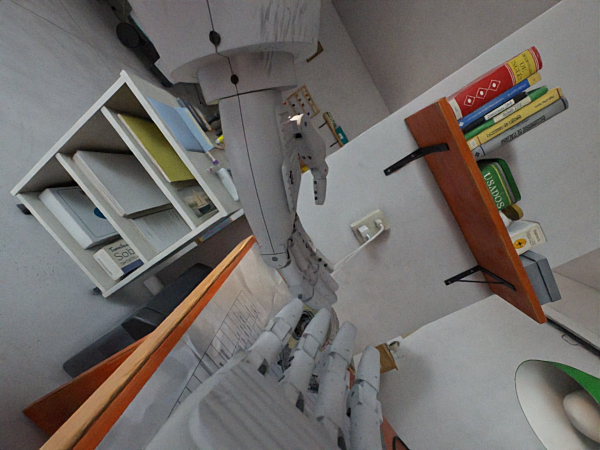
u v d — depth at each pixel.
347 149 0.730
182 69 0.098
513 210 0.652
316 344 0.128
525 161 0.691
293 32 0.088
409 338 2.360
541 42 0.608
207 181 0.591
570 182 0.695
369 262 0.829
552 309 1.742
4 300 0.565
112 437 0.095
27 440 0.481
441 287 0.830
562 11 0.585
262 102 0.103
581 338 1.523
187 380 0.138
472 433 1.470
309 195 0.782
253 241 0.345
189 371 0.142
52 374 0.569
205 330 0.171
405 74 2.452
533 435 1.309
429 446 1.539
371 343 0.925
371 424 0.098
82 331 0.671
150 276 0.980
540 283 0.634
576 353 1.503
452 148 0.554
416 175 0.732
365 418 0.100
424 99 0.672
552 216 0.727
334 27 3.071
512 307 2.015
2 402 0.480
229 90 0.101
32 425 0.498
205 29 0.083
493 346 1.838
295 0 0.085
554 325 1.673
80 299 0.710
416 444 1.589
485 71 0.638
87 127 0.585
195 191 0.709
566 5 0.581
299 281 0.149
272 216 0.120
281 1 0.082
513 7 1.217
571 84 0.627
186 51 0.087
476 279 0.809
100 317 0.732
